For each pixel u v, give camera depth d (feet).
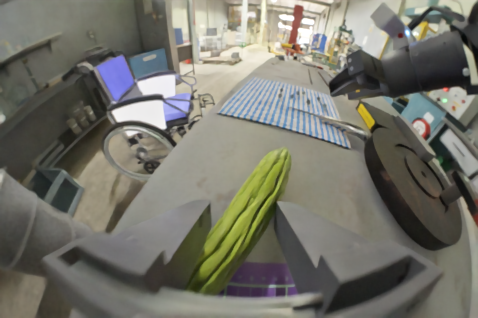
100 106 5.041
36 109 2.235
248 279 0.304
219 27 37.672
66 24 1.934
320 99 1.093
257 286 0.291
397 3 3.316
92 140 4.398
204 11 27.682
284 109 0.892
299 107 0.937
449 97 1.812
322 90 1.311
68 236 1.413
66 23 1.908
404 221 0.360
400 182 0.421
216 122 0.768
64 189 2.714
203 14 28.008
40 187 2.023
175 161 0.572
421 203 0.343
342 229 0.199
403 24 0.196
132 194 3.084
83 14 2.323
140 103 2.083
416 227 0.309
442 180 0.428
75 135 3.521
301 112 0.886
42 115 2.560
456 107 1.585
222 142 0.661
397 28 0.222
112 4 3.190
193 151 0.615
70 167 3.364
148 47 6.320
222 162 0.581
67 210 2.330
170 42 5.960
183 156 0.592
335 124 0.773
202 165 0.566
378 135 0.651
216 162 0.580
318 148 0.672
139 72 5.344
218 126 0.744
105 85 1.731
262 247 0.373
